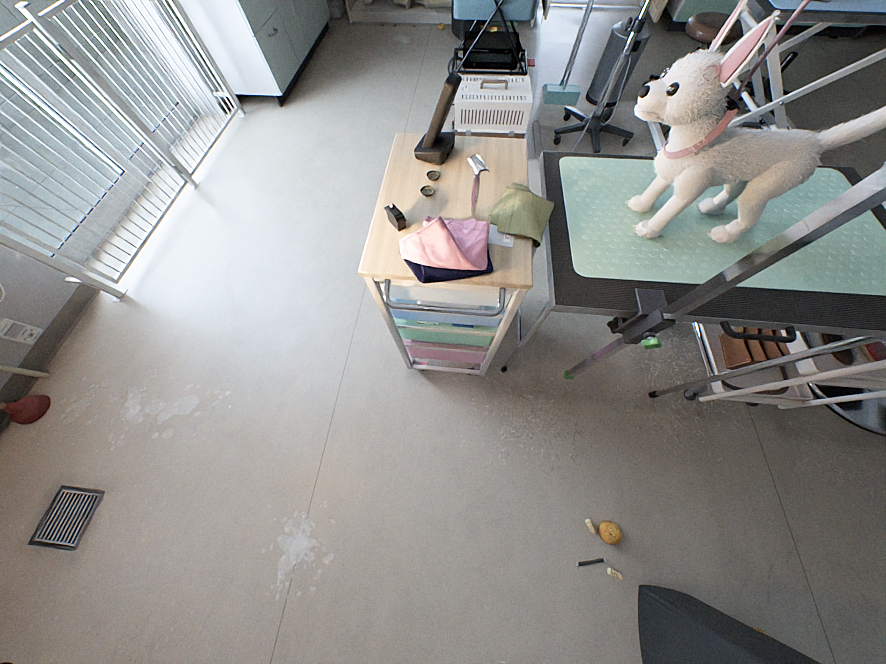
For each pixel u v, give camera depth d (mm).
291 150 1943
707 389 1210
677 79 364
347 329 1357
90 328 1381
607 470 1086
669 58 2394
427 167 649
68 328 1368
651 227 555
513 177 630
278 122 2085
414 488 1070
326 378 1257
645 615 873
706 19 1737
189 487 1083
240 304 1426
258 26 1813
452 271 504
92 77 1268
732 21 335
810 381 761
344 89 2262
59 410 1215
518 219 563
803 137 419
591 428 1151
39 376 1250
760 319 496
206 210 1711
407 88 2253
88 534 1027
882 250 553
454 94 538
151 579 965
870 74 2250
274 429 1168
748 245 563
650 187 564
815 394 1188
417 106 2144
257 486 1081
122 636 905
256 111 2151
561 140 1944
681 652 730
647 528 1006
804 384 1013
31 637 907
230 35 1795
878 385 750
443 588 945
